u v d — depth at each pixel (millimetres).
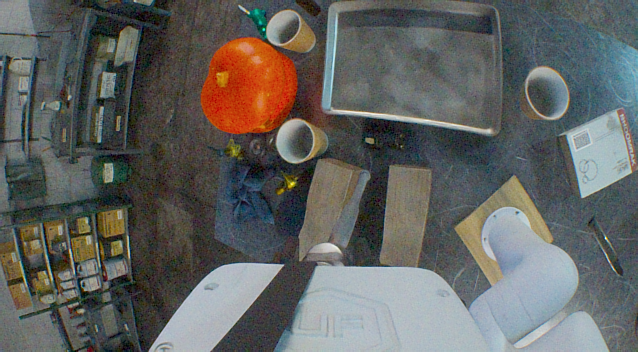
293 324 68
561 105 301
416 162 568
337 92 652
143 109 2724
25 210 2156
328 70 636
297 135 689
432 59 509
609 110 263
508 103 427
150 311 3268
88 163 2839
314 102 691
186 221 2442
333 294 83
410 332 60
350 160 657
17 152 1986
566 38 301
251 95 562
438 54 499
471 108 479
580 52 285
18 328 2062
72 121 1984
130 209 3132
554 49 329
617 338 222
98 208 2919
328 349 58
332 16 604
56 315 2430
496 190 468
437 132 532
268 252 832
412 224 513
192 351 57
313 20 657
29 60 1728
